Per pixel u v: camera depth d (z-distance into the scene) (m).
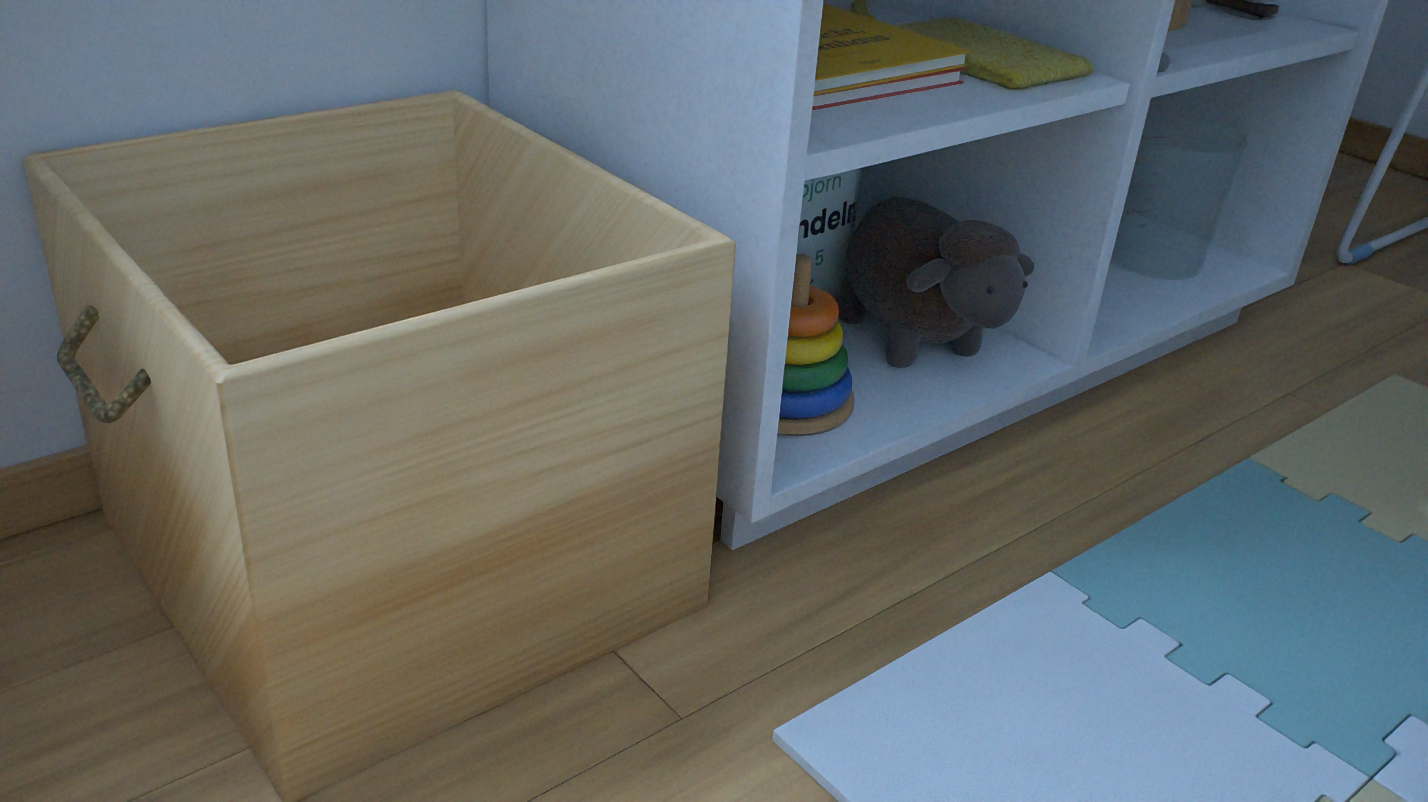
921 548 1.014
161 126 0.898
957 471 1.117
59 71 0.840
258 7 0.905
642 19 0.857
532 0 0.959
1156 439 1.188
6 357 0.900
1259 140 1.345
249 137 0.910
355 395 0.650
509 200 0.976
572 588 0.826
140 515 0.853
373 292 1.034
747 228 0.831
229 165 0.910
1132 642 0.914
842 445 0.996
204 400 0.624
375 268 1.026
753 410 0.884
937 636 0.906
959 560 1.003
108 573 0.922
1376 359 1.367
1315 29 1.227
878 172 1.264
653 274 0.748
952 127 0.889
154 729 0.794
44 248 0.854
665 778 0.786
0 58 0.814
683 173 0.870
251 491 0.635
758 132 0.795
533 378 0.723
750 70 0.784
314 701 0.725
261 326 0.983
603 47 0.903
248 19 0.904
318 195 0.965
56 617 0.878
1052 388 1.131
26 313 0.895
